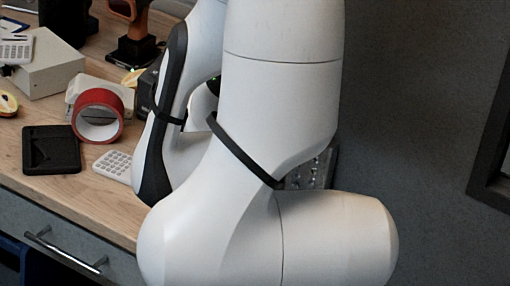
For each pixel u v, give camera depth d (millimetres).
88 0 1905
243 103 757
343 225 810
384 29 1060
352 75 1117
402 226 1167
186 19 988
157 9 1956
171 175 1056
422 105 1071
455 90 1034
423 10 1017
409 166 1120
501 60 983
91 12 2030
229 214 770
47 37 1768
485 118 1025
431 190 1114
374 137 1136
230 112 769
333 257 803
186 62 973
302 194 833
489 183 1076
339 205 824
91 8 2032
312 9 731
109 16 2013
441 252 1145
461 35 1001
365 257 813
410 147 1107
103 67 1827
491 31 976
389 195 1159
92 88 1579
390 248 824
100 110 1638
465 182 1078
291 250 794
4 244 2043
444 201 1109
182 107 1012
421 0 1014
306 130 759
